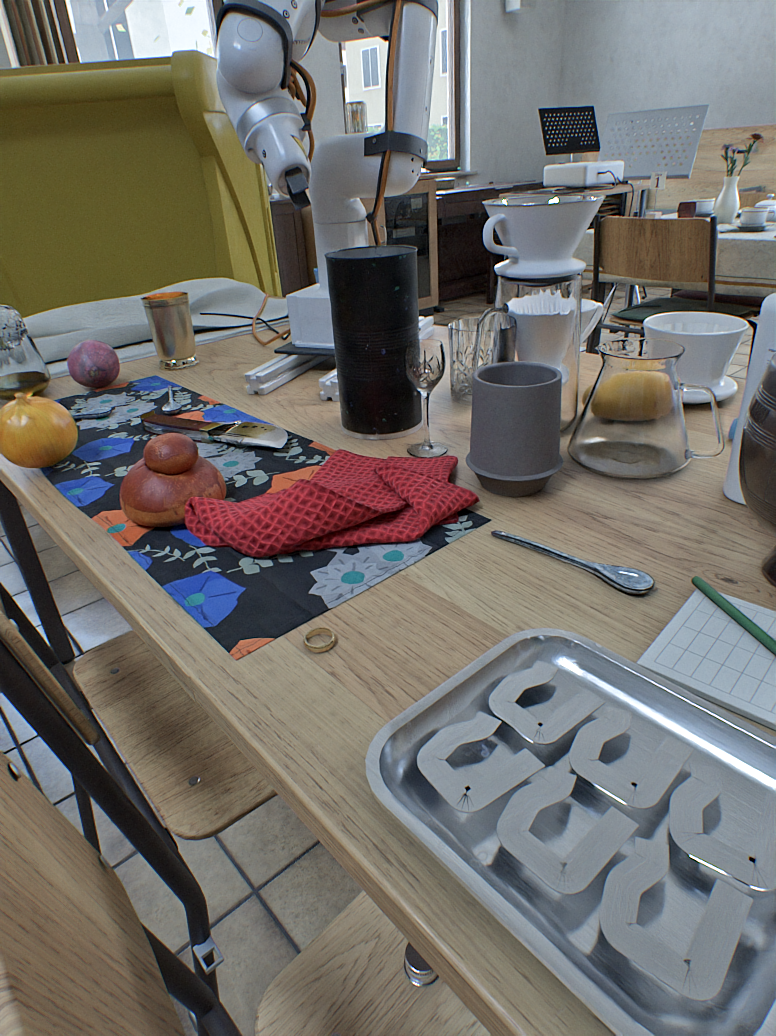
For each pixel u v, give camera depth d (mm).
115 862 1109
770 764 325
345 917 571
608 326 2451
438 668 414
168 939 993
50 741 470
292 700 397
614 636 432
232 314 1393
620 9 5071
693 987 241
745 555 506
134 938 369
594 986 237
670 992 249
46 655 901
